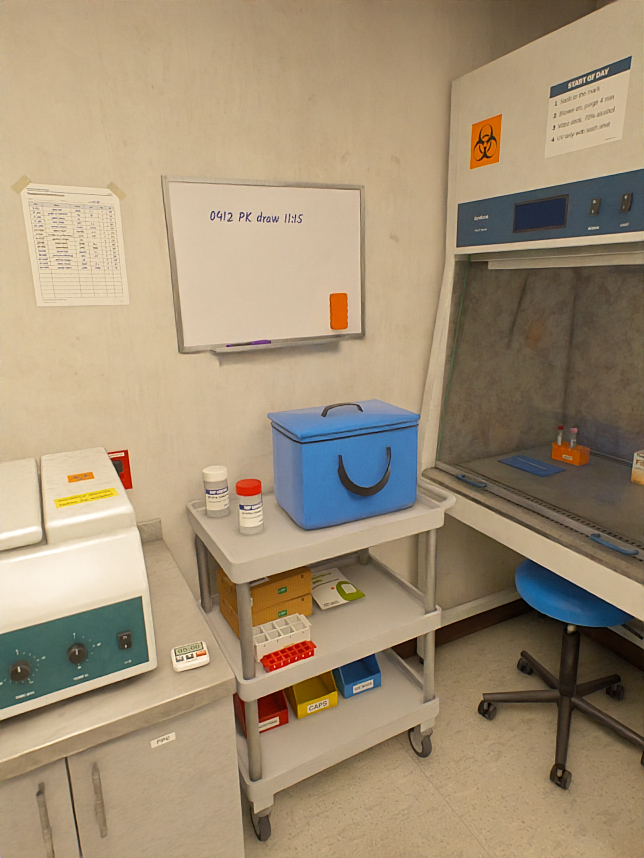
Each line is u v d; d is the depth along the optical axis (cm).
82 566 97.9
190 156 147.7
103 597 98.1
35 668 95.3
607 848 150.6
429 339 195.4
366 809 162.0
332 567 192.2
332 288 173.3
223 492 157.1
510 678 211.1
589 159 135.9
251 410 171.2
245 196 155.4
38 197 134.6
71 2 129.7
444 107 178.0
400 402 195.8
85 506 104.3
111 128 138.3
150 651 104.3
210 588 169.3
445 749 181.0
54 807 99.6
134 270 147.6
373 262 178.8
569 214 142.5
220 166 151.6
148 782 107.0
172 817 111.2
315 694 177.1
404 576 214.7
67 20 130.0
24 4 126.1
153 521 162.3
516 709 196.5
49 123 132.6
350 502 150.1
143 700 102.3
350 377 184.4
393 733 164.3
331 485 146.3
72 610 96.0
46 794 98.4
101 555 99.5
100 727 97.4
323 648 152.1
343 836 154.7
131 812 106.8
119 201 142.5
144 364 154.0
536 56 145.3
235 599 155.5
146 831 109.2
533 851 150.0
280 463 155.4
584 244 140.2
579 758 177.1
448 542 221.3
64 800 100.2
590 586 140.3
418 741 175.6
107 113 137.3
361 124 166.9
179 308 153.5
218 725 111.3
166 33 139.3
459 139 173.1
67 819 101.2
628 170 127.9
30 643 94.0
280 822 159.0
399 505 157.6
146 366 154.3
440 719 192.9
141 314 150.7
